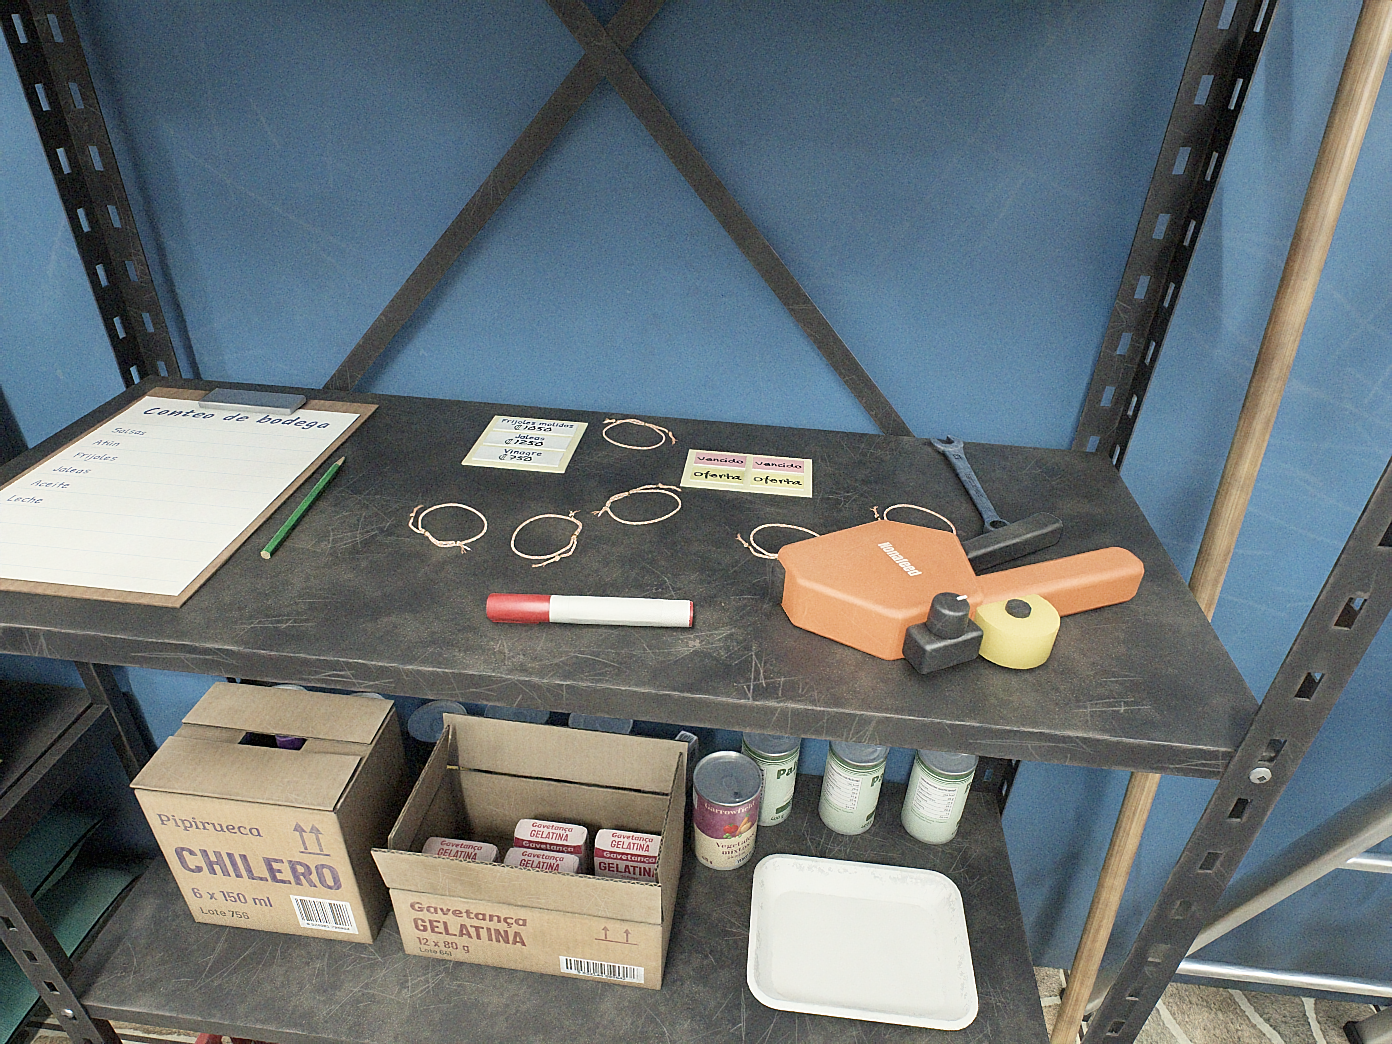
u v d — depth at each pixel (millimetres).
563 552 641
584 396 875
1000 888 960
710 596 604
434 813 903
